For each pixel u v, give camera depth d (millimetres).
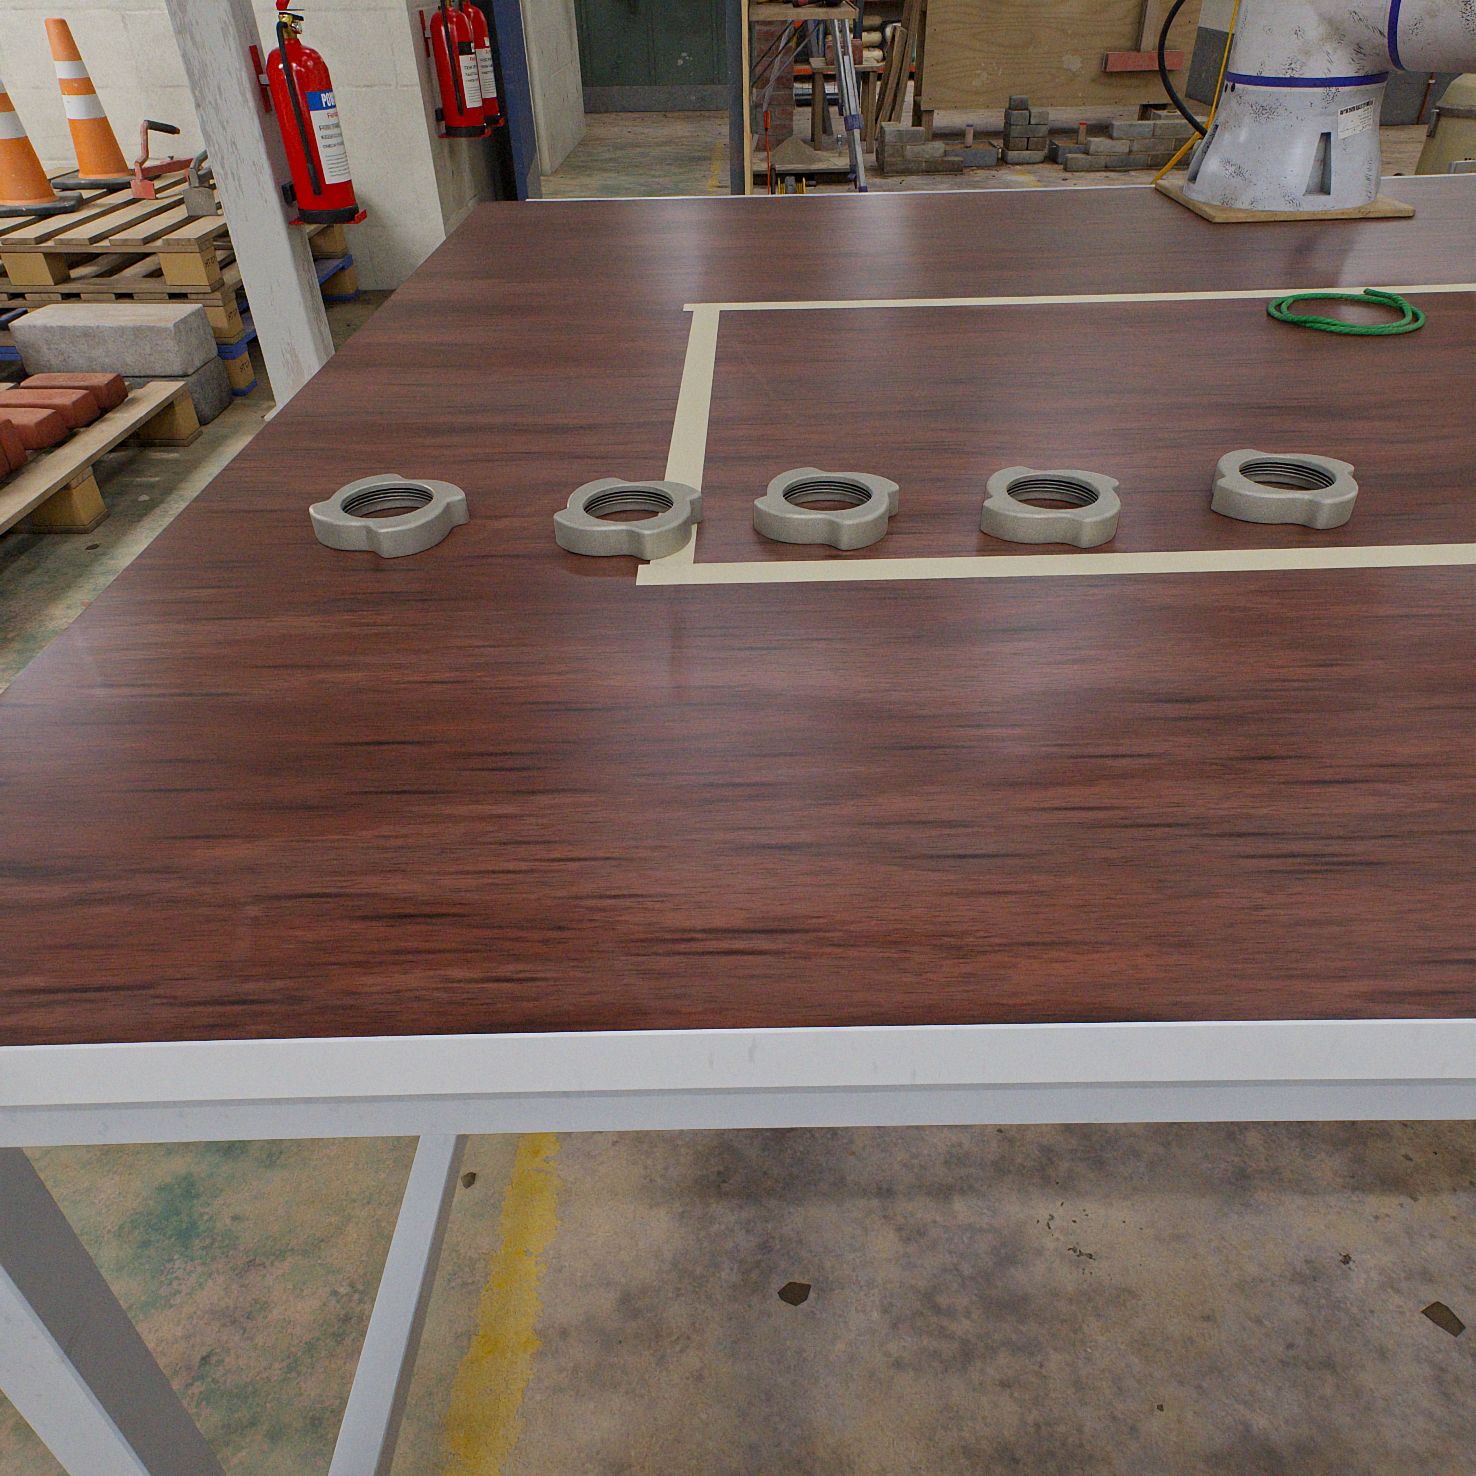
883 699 472
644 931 363
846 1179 1229
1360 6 1099
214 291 3267
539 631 523
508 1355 1084
